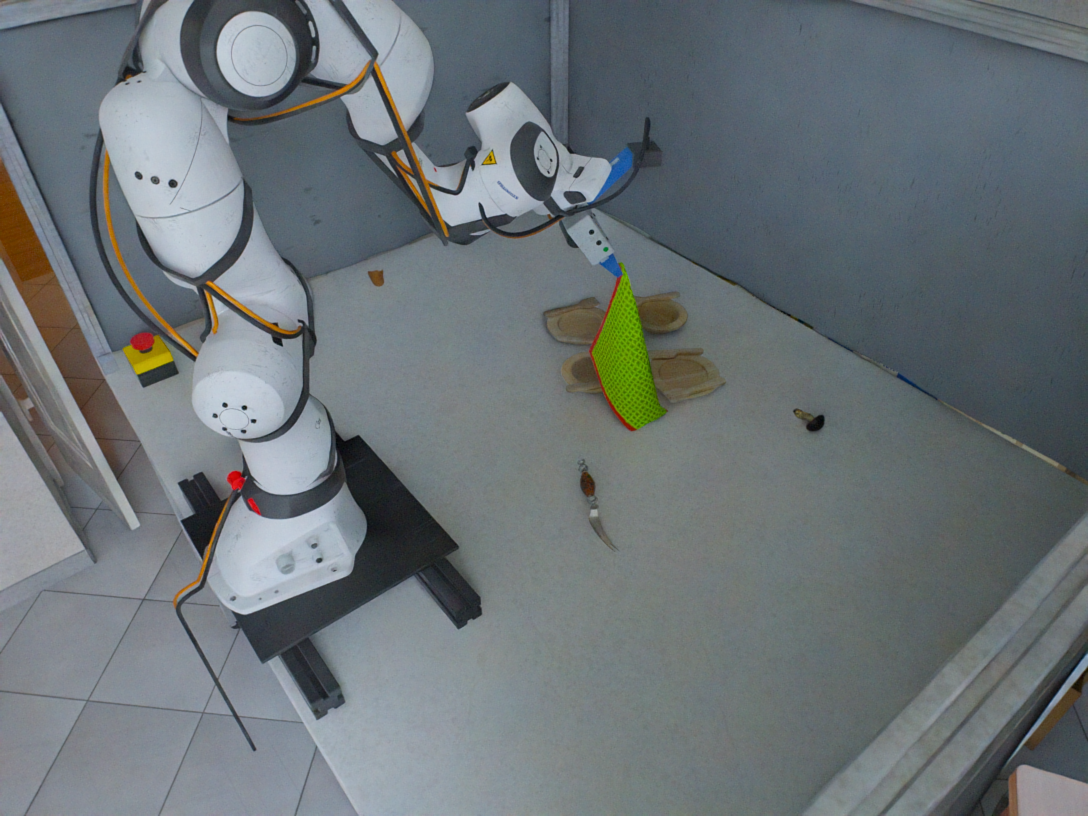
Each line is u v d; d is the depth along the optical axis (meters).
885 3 1.150
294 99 1.489
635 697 0.979
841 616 1.065
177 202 0.725
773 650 1.027
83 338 3.040
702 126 1.574
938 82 1.174
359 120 0.859
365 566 1.077
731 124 1.517
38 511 2.030
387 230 1.777
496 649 1.031
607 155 1.844
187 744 1.821
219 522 1.031
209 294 0.782
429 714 0.964
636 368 1.294
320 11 0.728
